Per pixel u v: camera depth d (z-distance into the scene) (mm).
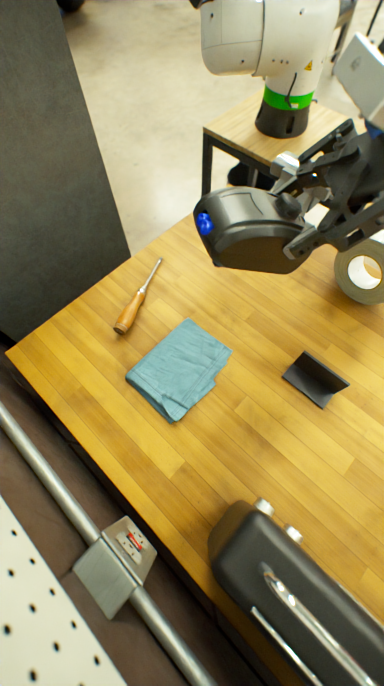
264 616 260
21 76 460
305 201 581
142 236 1894
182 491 442
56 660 156
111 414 495
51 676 146
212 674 317
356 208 277
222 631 441
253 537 286
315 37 613
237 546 285
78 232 733
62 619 181
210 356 532
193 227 683
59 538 283
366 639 252
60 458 465
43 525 278
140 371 515
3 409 377
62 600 194
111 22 3386
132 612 285
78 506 328
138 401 504
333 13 597
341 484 442
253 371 524
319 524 420
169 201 2034
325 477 446
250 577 272
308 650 249
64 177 616
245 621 375
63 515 326
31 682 136
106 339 558
